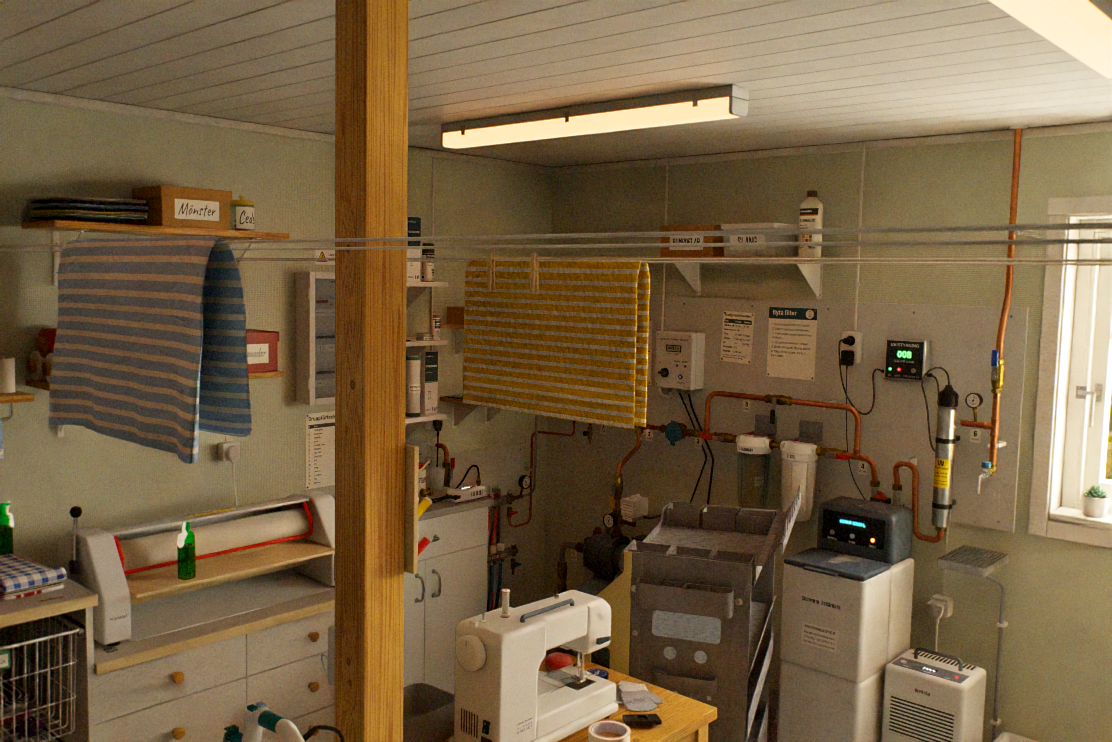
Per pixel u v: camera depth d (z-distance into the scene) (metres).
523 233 4.587
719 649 2.596
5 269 2.949
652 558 2.634
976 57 2.285
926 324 3.509
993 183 3.345
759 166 3.948
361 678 1.808
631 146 3.930
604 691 2.271
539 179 4.640
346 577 1.824
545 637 2.097
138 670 2.748
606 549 4.183
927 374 3.484
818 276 3.783
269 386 3.648
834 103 2.903
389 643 1.842
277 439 3.690
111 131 3.151
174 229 3.058
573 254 4.640
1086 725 3.236
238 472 3.579
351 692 1.832
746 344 4.009
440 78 2.660
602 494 4.595
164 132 3.280
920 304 3.523
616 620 2.676
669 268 4.272
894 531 3.337
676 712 2.326
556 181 4.689
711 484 4.182
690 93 2.741
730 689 2.591
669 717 2.298
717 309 4.097
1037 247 3.262
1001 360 3.252
